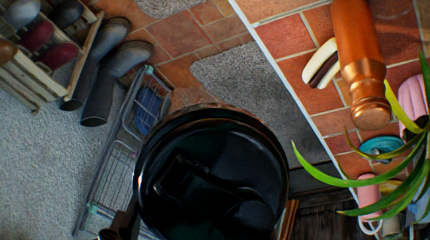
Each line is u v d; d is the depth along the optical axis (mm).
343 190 2733
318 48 771
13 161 1266
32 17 1151
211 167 201
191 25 1565
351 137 1040
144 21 1561
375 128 545
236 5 698
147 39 1651
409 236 1479
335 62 745
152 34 1623
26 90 1265
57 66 1336
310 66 769
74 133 1575
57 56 1309
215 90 1907
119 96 1889
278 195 210
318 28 724
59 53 1303
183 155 191
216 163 201
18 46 1253
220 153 200
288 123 2096
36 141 1386
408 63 771
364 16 603
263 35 755
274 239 218
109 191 1684
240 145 201
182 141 197
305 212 2830
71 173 1512
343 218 2644
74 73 1326
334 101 912
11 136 1279
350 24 597
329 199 2756
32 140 1367
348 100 904
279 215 214
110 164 1730
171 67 1798
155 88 1828
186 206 204
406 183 758
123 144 1627
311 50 779
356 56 558
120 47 1676
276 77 1786
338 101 911
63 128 1524
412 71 791
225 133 199
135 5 1488
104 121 1558
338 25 621
